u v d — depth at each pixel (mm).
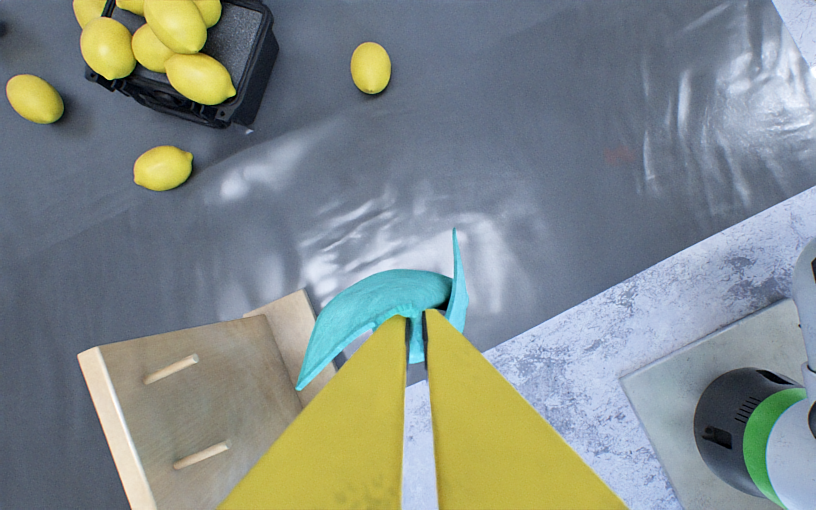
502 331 542
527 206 555
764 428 436
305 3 582
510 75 571
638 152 560
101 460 533
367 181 560
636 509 523
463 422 83
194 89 453
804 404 421
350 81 572
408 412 535
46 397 540
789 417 419
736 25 574
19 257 555
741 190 555
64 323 548
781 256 548
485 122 566
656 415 521
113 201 561
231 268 552
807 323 368
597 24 576
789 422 415
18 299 551
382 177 561
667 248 549
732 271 547
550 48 574
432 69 571
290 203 557
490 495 64
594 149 561
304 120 565
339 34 578
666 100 566
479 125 565
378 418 85
